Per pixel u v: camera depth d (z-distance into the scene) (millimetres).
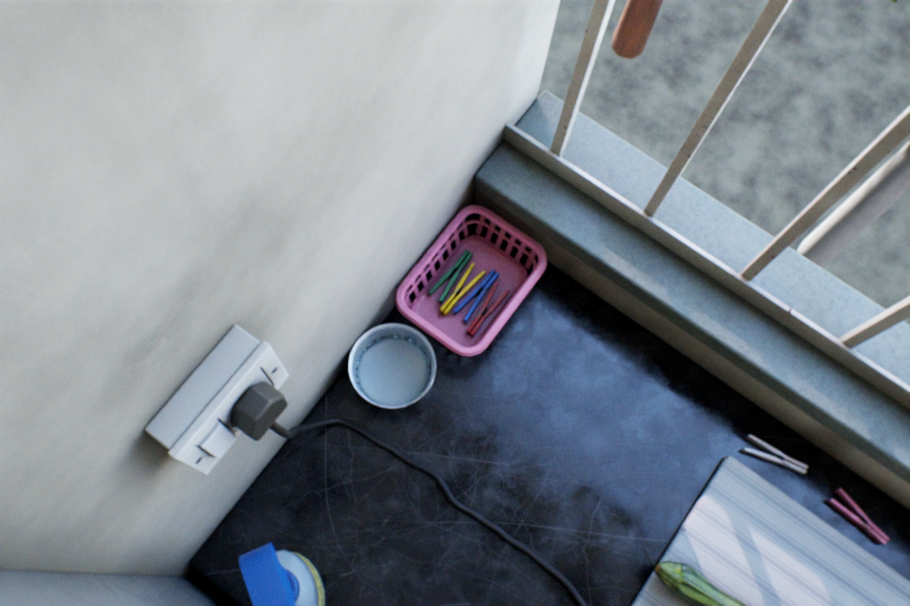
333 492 890
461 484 896
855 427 824
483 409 922
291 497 887
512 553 876
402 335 929
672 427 922
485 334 890
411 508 887
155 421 555
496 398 926
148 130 360
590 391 932
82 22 291
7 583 483
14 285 347
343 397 922
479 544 878
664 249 877
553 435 915
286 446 903
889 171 7308
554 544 880
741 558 869
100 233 376
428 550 874
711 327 851
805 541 877
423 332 947
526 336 949
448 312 947
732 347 846
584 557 877
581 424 920
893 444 820
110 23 302
